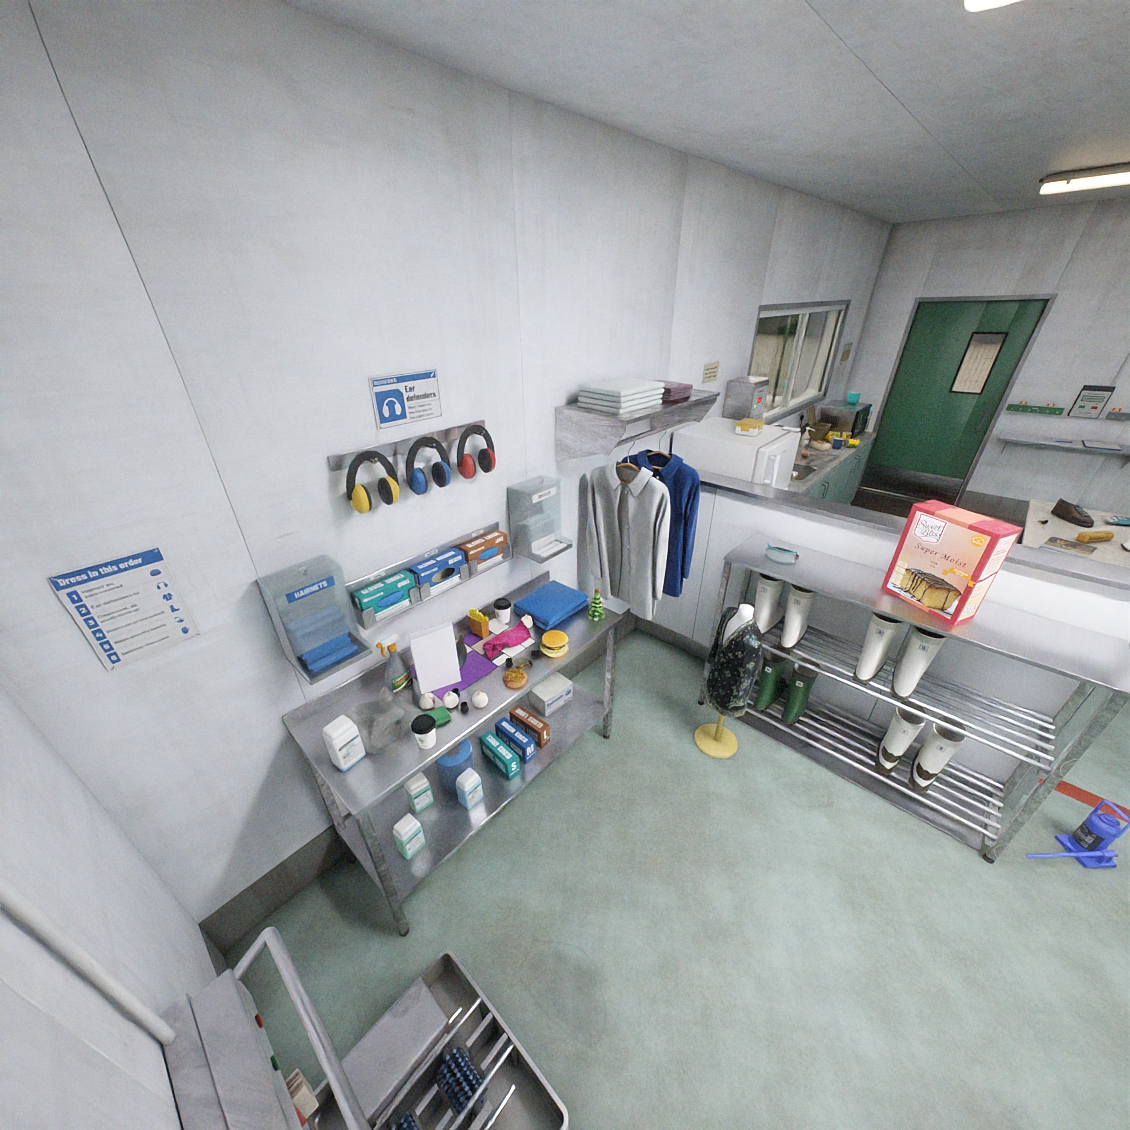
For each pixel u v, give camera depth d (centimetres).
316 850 203.3
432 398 172.2
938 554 191.5
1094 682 164.9
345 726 152.4
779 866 211.2
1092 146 245.2
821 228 370.7
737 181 267.1
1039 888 204.1
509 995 173.6
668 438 305.4
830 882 205.3
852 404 490.7
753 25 122.4
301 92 118.7
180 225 110.6
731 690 236.9
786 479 309.9
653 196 221.6
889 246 503.7
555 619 221.7
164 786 149.2
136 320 110.3
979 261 465.8
